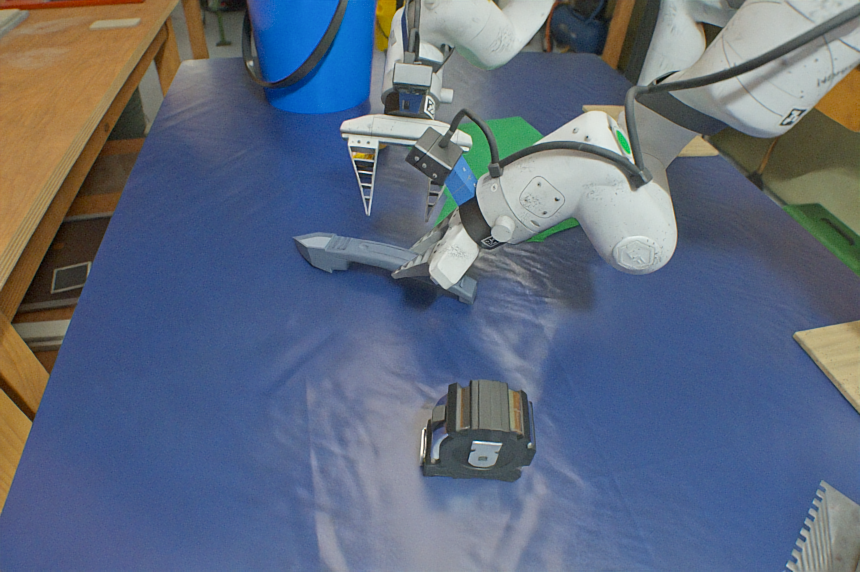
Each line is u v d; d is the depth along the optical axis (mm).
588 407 491
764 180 2349
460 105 988
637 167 384
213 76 1040
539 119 967
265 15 804
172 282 580
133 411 452
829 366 534
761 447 464
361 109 947
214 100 951
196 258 614
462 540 390
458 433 375
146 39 1061
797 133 2134
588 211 420
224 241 641
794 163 2169
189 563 360
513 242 477
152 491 398
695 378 524
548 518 407
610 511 413
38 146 682
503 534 395
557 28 3336
